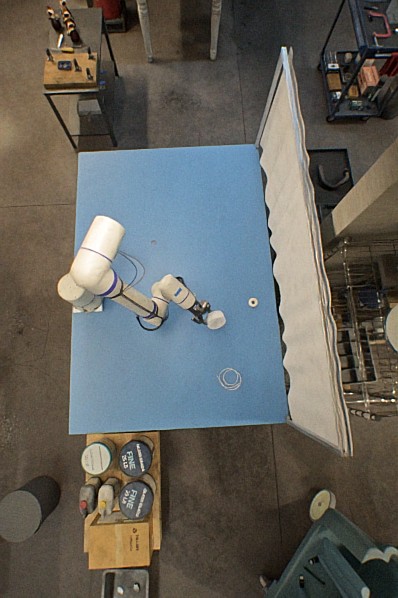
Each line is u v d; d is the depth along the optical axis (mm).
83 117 2987
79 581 2300
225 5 3539
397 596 1722
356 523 2388
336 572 1880
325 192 2123
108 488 2126
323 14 3512
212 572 2315
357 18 2487
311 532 2138
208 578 2306
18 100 3247
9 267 2839
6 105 3233
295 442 2516
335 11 3523
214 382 1872
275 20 3491
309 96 3260
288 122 1630
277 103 1841
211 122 3186
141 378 1877
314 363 1451
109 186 2161
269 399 1851
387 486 2445
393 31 2431
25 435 2523
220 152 2221
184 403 1846
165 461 2483
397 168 944
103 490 2117
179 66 3345
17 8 3533
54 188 3017
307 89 3280
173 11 3519
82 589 2288
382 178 1019
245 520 2391
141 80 3303
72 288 1695
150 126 3175
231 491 2436
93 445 2186
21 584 2293
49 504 2235
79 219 2105
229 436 2525
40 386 2608
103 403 1845
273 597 2039
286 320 1897
